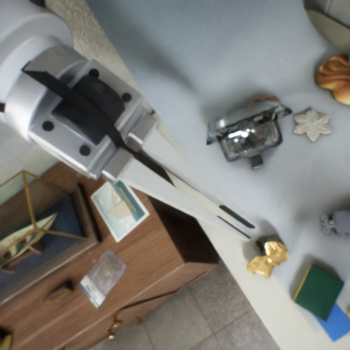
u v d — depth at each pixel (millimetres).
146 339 1166
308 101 580
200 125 640
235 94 641
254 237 503
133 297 482
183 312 1164
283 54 637
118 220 556
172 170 170
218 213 545
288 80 618
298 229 484
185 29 549
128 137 157
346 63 541
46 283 550
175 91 632
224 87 644
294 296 440
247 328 1063
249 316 1078
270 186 532
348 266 436
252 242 500
